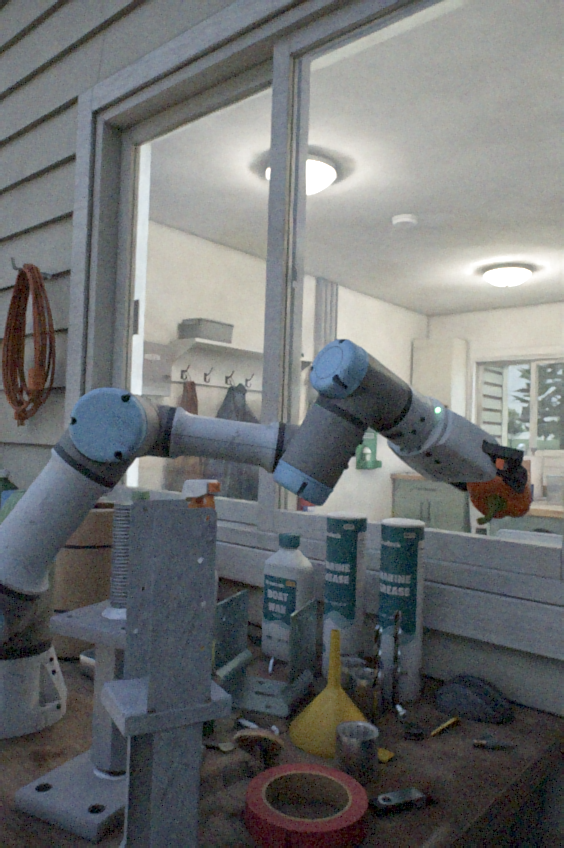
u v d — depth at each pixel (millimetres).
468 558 926
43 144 1781
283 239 1191
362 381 628
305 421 652
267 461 742
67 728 740
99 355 1573
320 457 631
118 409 620
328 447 632
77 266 1596
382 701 807
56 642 958
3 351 1684
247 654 902
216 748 703
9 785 618
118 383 1577
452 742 737
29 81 1867
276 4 1185
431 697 865
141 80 1453
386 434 686
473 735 757
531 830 786
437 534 960
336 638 740
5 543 629
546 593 836
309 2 1151
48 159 1747
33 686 735
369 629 1016
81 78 1658
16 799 578
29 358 1781
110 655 607
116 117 1551
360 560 922
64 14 1745
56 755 677
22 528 629
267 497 1187
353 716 723
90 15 1644
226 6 1297
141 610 516
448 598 911
